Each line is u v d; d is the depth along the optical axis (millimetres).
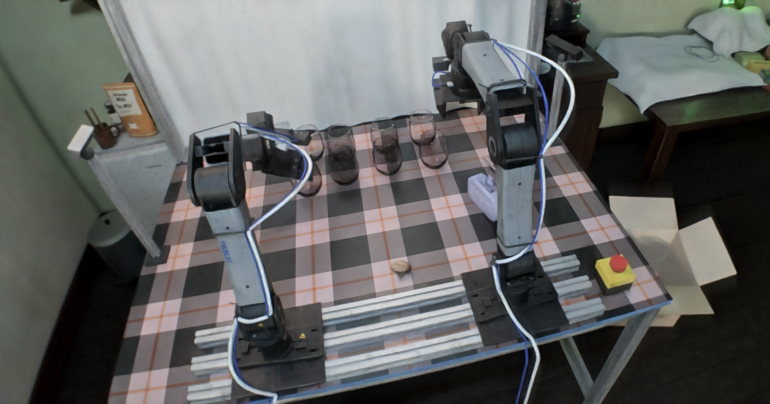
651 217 1900
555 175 1305
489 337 879
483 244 1111
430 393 1672
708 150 2811
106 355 1743
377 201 1231
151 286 1008
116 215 2004
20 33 1533
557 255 1081
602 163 2715
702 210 2396
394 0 1274
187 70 1237
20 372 1422
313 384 808
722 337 1808
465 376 1723
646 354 1770
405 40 1365
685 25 2388
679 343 1800
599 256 1075
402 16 1309
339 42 1312
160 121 1267
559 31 1879
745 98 1979
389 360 849
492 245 1108
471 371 1739
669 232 1884
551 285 960
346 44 1326
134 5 1078
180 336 910
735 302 1939
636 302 973
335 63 1347
